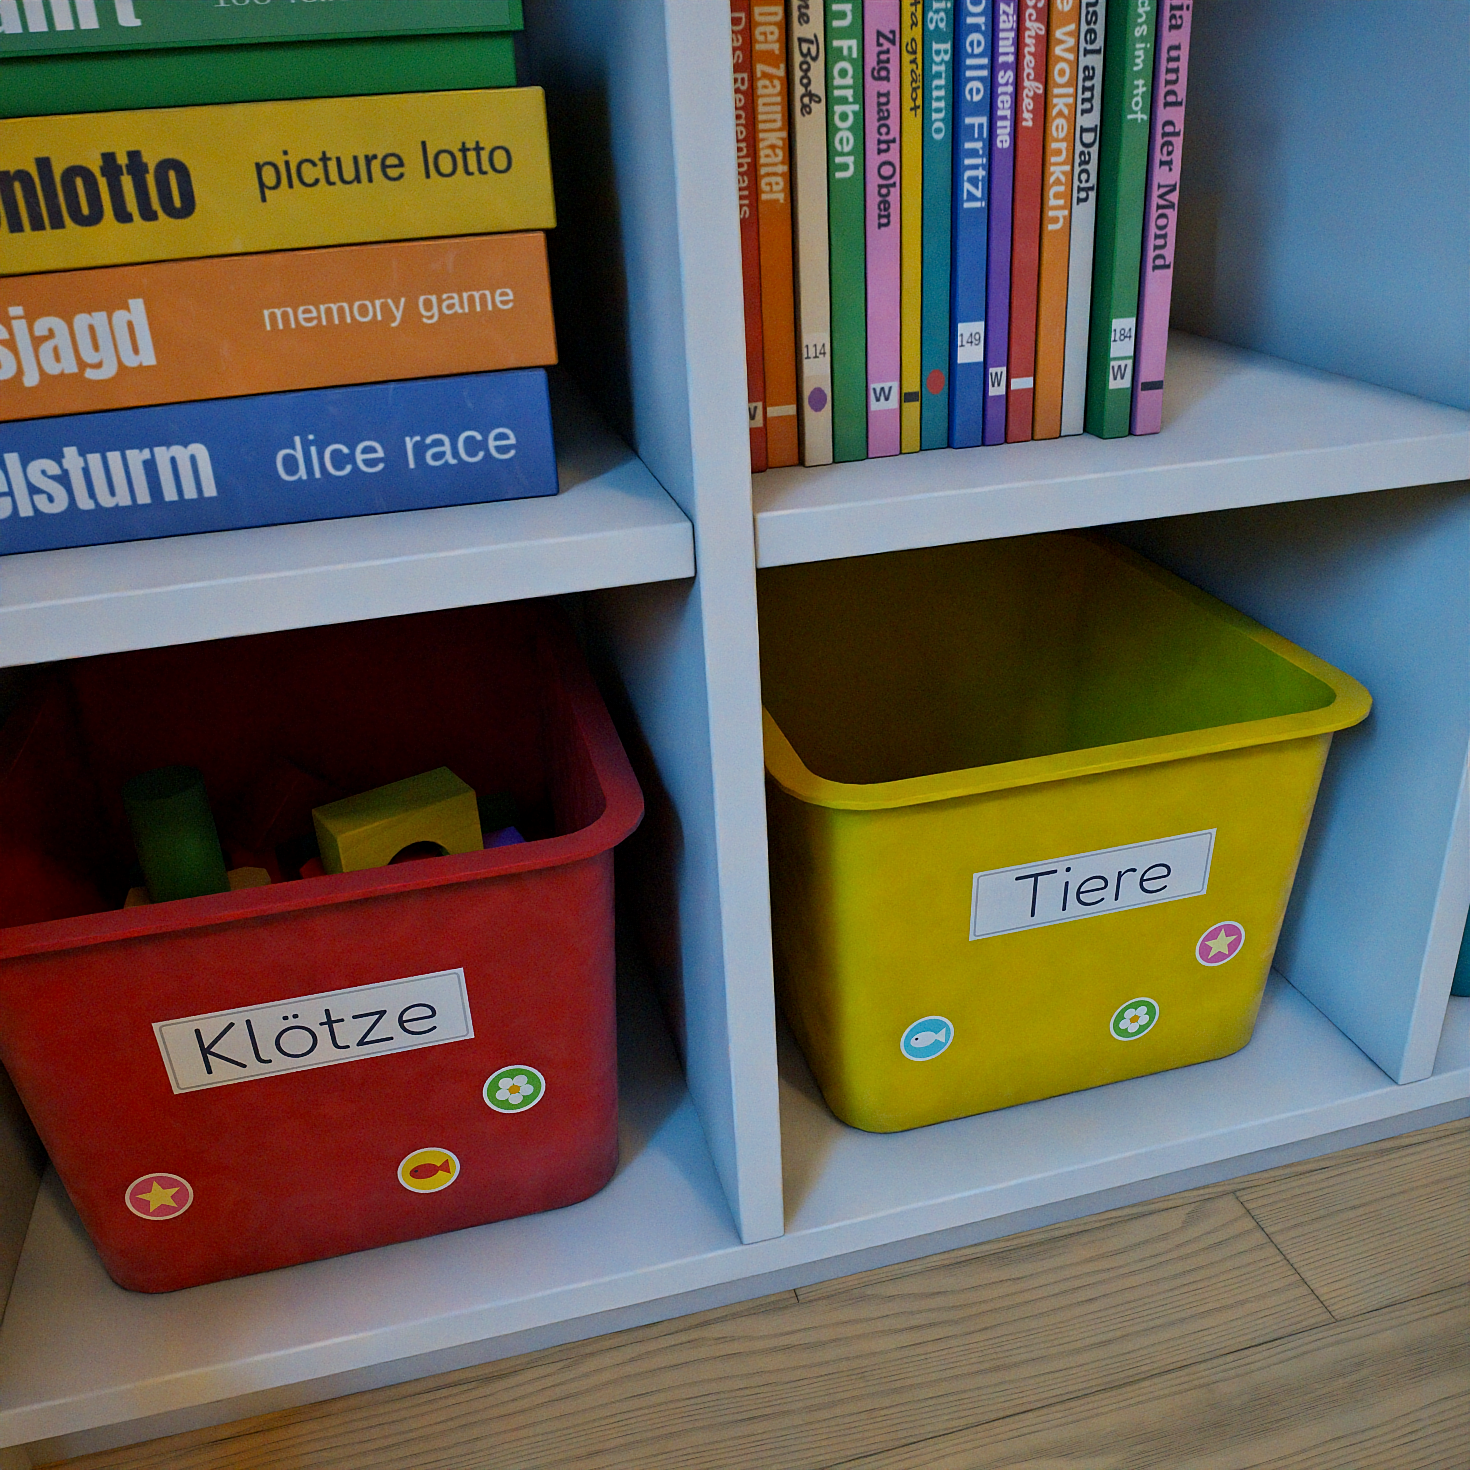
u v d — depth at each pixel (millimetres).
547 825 884
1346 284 675
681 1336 692
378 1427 650
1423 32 599
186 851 679
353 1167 628
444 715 863
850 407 559
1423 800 678
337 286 494
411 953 582
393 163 484
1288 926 809
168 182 466
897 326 551
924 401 571
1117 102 530
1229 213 760
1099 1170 694
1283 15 688
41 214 458
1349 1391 642
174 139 461
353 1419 655
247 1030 578
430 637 844
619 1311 689
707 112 441
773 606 894
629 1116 739
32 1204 695
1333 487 567
